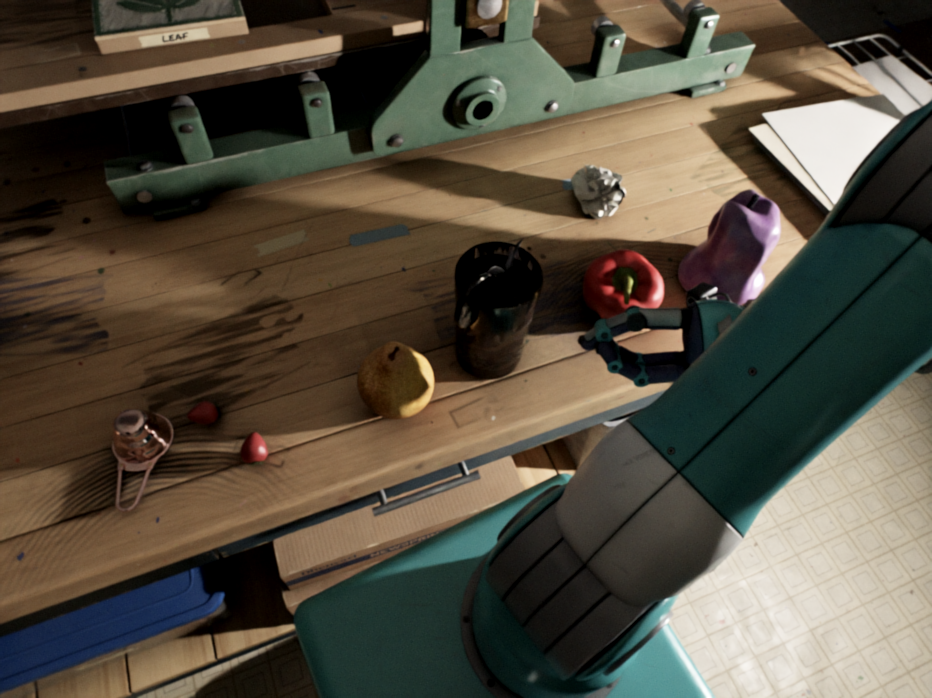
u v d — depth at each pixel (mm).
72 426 628
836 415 320
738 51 921
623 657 394
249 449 600
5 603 544
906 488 1622
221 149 752
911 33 2718
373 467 623
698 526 344
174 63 681
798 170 856
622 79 880
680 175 863
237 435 633
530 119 854
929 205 282
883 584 1492
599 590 386
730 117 933
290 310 714
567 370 692
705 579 1476
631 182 851
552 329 719
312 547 1006
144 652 1113
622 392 690
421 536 1059
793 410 320
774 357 322
